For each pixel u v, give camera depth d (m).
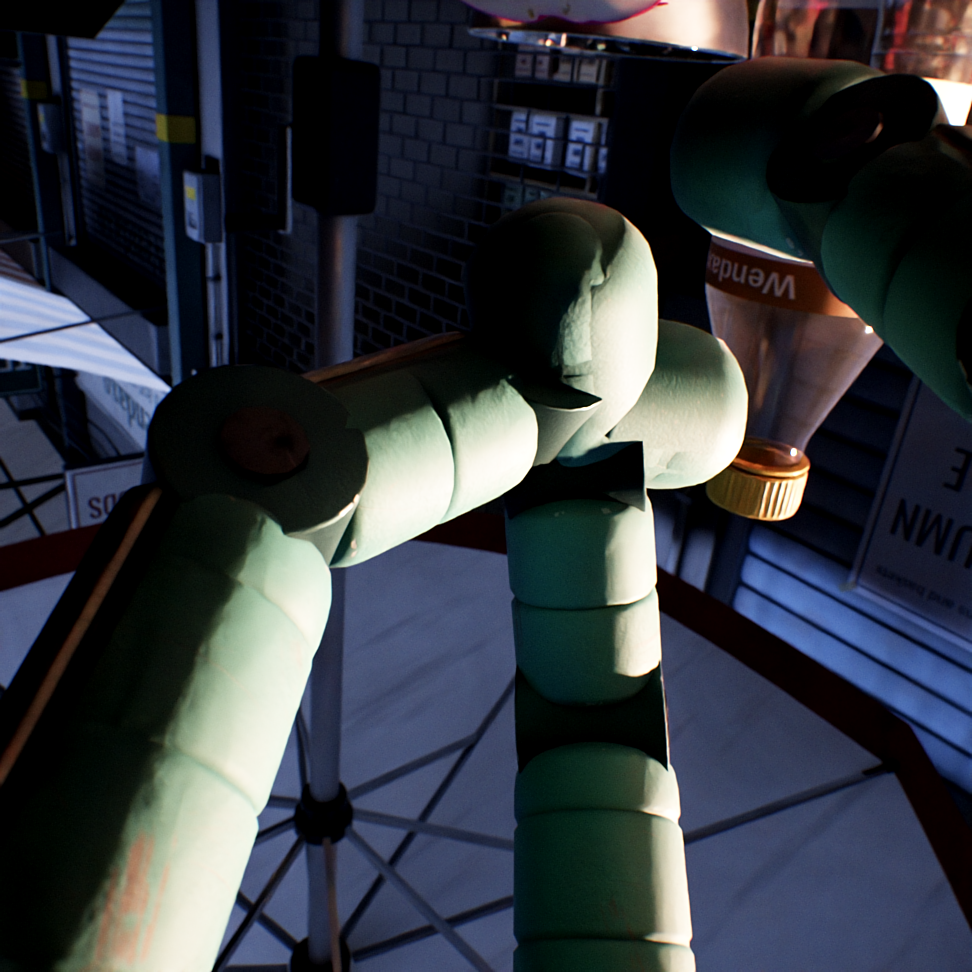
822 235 0.085
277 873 1.202
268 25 3.847
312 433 0.074
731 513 2.069
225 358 4.368
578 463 0.098
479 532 2.180
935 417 1.672
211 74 3.861
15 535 6.865
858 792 1.583
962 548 1.678
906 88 0.082
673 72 1.755
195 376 0.072
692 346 0.101
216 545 0.063
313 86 0.825
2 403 8.795
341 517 0.070
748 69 0.098
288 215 0.870
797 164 0.086
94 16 2.198
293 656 0.064
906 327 0.072
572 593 0.100
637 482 0.098
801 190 0.083
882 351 1.733
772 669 1.799
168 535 0.063
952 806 1.391
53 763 0.051
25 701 0.053
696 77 1.801
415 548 2.191
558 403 0.089
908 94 0.081
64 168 6.083
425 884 1.530
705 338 0.103
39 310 5.471
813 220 0.084
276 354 4.501
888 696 1.867
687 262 2.001
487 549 2.198
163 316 4.745
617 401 0.094
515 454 0.088
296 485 0.070
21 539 6.803
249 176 4.054
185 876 0.051
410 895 1.225
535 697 0.105
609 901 0.091
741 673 1.836
